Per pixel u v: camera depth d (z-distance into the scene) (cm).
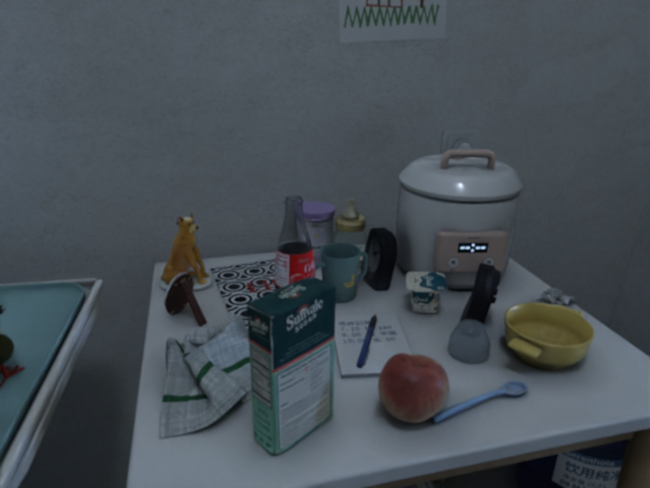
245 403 62.5
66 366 66.1
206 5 86.0
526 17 101.1
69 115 87.3
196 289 88.5
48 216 93.0
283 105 95.8
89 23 82.8
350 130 101.0
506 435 58.3
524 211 119.6
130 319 105.0
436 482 142.1
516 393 64.7
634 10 106.4
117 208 95.5
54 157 89.3
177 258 87.1
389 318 80.1
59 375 63.4
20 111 85.2
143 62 87.0
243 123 95.2
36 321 75.0
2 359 60.5
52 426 110.3
